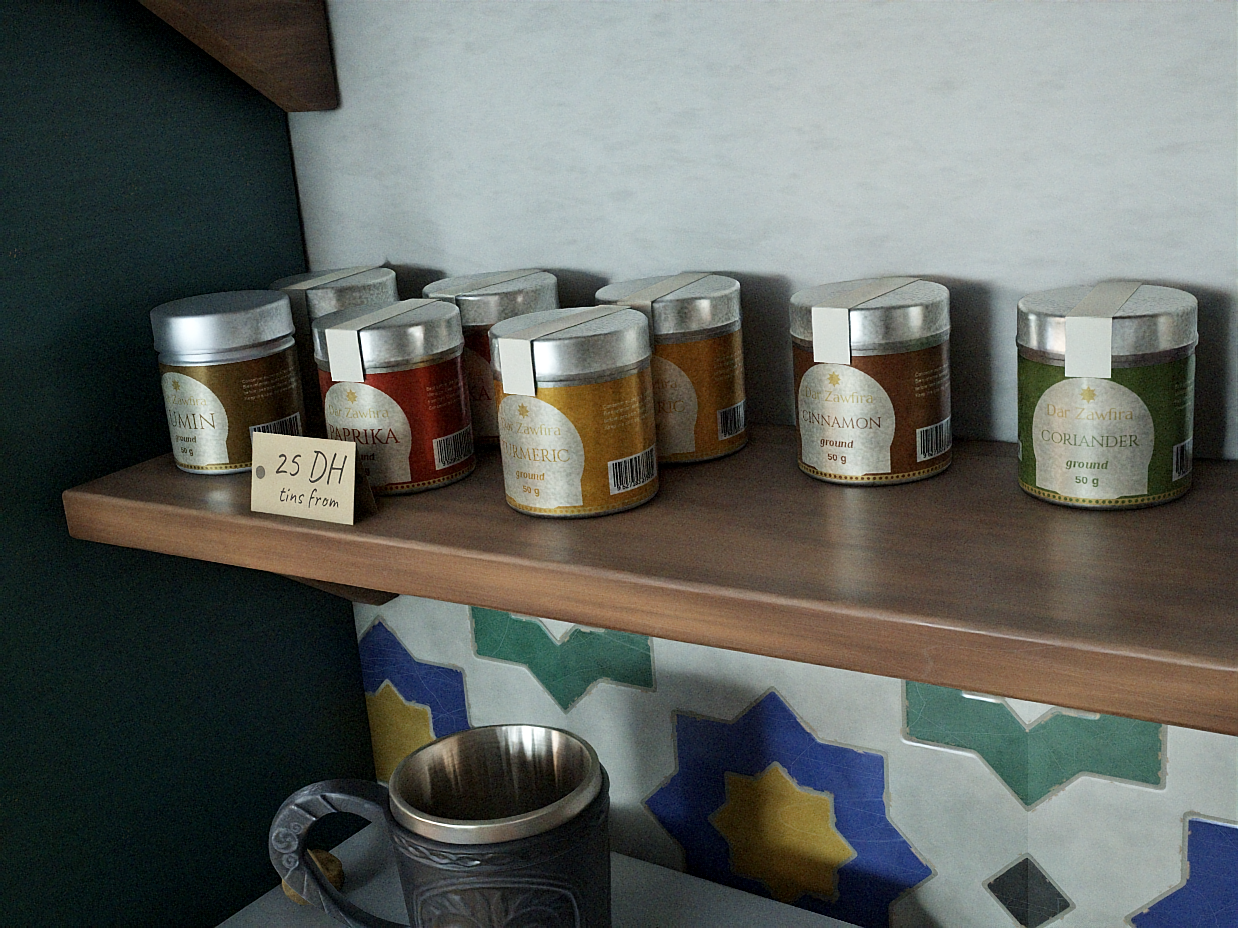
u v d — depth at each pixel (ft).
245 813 2.757
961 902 2.404
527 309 2.274
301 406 2.361
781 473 2.080
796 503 1.950
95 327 2.380
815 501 1.952
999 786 2.307
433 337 2.083
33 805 2.359
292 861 2.176
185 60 2.487
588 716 2.714
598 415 1.917
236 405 2.266
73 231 2.330
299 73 2.535
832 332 1.939
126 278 2.424
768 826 2.567
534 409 1.921
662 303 2.080
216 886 2.711
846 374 1.950
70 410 2.354
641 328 1.943
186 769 2.625
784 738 2.497
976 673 1.546
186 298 2.384
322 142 2.673
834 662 1.634
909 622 1.572
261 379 2.275
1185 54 1.881
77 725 2.418
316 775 2.912
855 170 2.157
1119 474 1.805
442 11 2.457
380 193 2.636
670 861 2.708
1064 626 1.512
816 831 2.516
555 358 1.891
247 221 2.635
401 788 2.151
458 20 2.445
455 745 2.260
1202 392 1.988
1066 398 1.806
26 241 2.260
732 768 2.573
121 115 2.388
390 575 1.960
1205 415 1.994
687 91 2.263
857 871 2.495
